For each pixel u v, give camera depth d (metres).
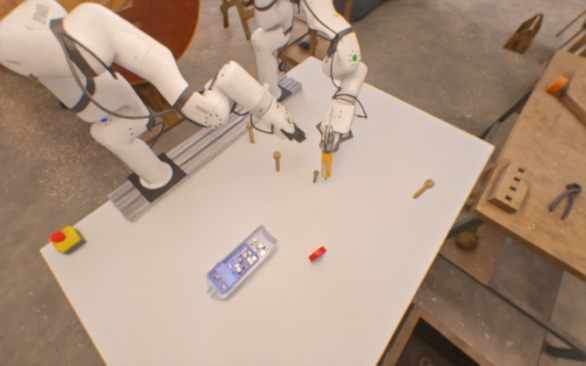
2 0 2.172
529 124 1.176
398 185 0.973
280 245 0.848
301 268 0.808
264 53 0.957
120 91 0.628
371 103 1.225
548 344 1.348
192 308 0.747
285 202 0.936
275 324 0.724
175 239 0.861
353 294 0.766
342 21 0.659
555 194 0.976
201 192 0.960
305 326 0.721
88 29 0.401
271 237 0.803
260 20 0.853
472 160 1.036
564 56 1.468
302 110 1.200
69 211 1.788
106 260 0.824
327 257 0.826
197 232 0.874
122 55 0.462
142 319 0.732
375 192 0.957
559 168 1.041
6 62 0.409
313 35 2.043
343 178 0.992
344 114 0.780
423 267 0.808
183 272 0.803
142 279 0.792
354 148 1.073
